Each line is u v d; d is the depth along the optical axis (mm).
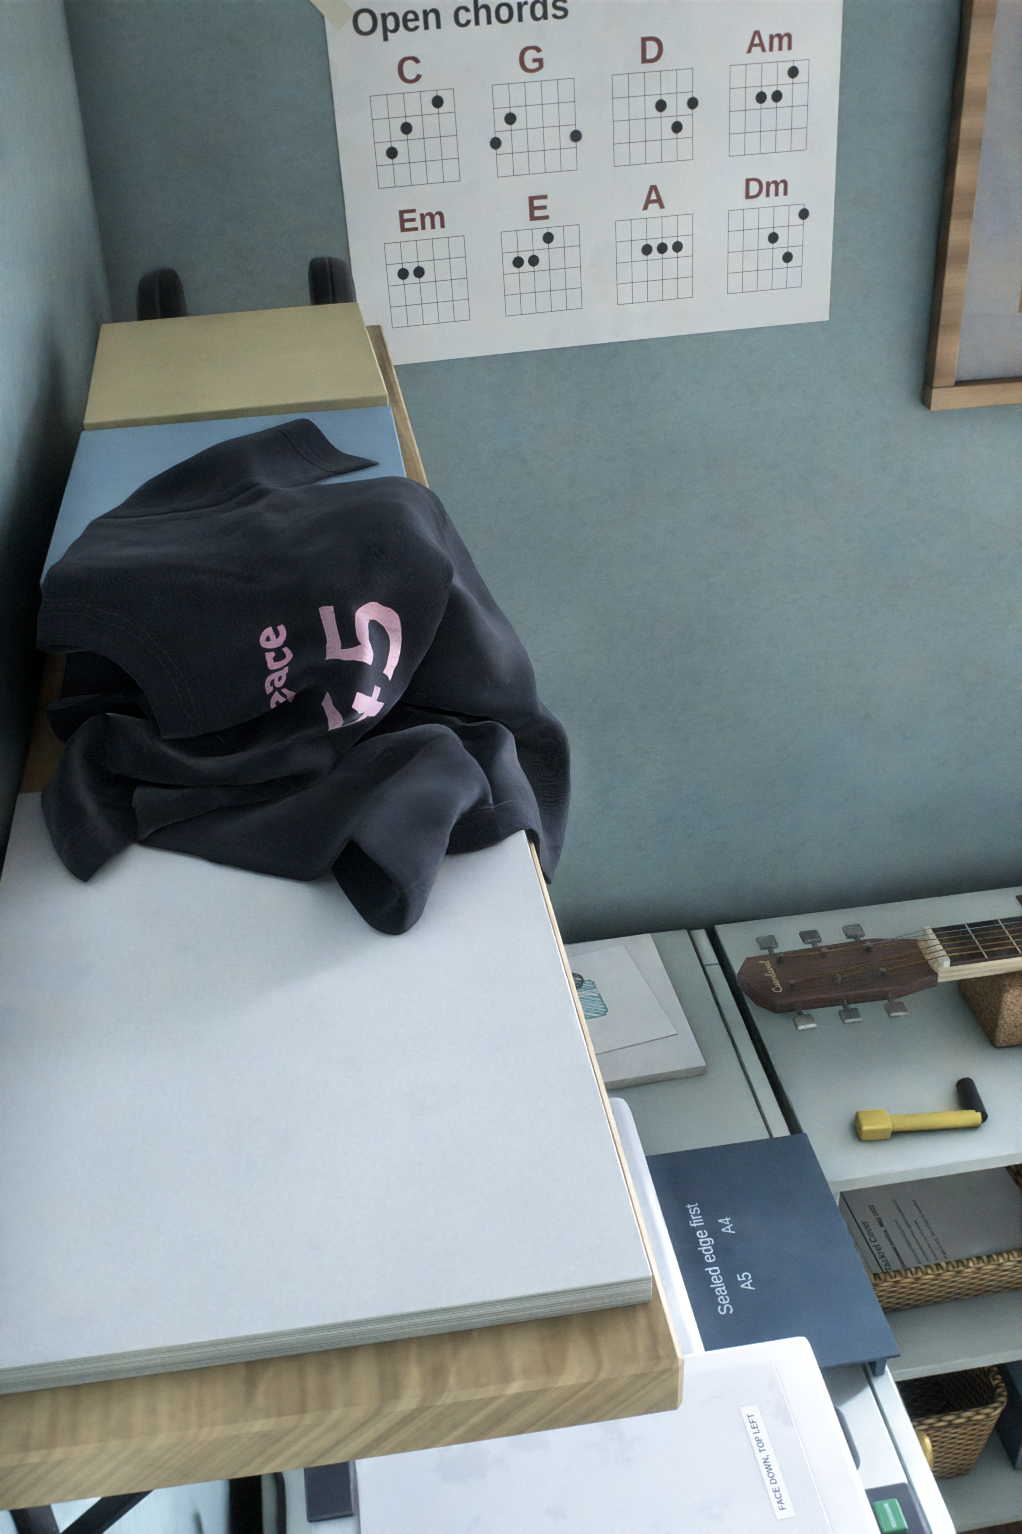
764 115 1278
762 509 1475
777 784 1651
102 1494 423
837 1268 1260
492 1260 448
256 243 1273
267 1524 1128
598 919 1711
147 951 573
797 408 1425
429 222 1284
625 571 1488
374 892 596
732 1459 958
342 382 839
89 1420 420
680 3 1222
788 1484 942
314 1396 425
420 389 1361
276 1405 423
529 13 1209
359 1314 433
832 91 1276
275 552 650
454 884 601
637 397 1396
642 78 1248
